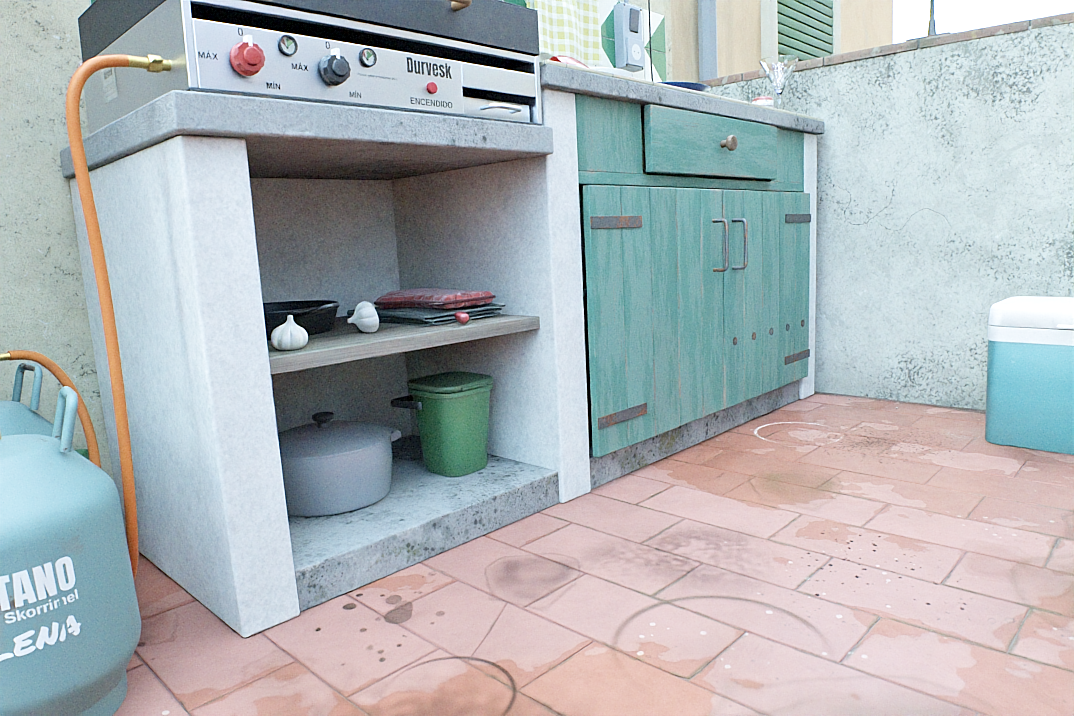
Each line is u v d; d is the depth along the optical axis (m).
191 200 0.909
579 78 1.380
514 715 0.826
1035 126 1.843
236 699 0.874
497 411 1.580
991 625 0.949
